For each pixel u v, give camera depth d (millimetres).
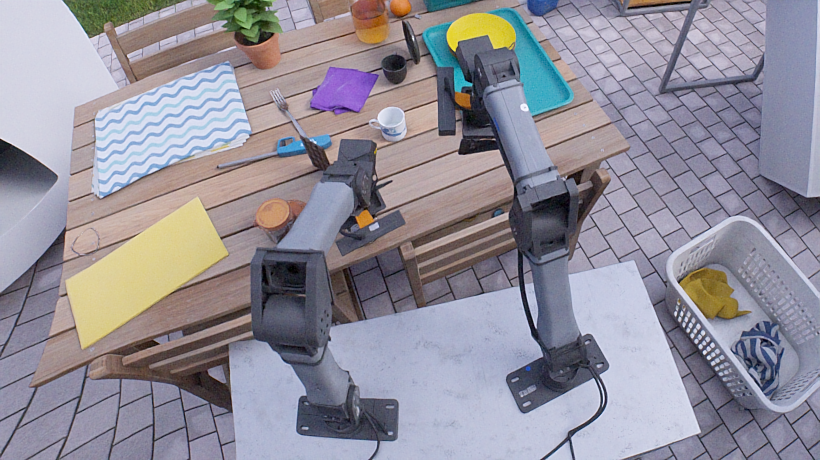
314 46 1534
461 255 1186
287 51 1522
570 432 897
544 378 951
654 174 2169
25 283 1756
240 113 1351
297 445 869
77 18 2686
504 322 1034
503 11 1633
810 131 1811
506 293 1070
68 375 1569
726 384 1618
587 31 2712
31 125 1636
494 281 1863
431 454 879
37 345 1628
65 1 2809
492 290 1843
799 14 1849
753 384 1412
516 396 940
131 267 1075
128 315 1001
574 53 2608
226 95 1389
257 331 632
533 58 1525
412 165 1283
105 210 1164
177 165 1260
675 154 2236
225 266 1103
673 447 1527
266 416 897
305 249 661
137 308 1014
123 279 1054
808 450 1495
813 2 1757
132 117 1336
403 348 996
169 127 1322
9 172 1933
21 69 1587
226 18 1316
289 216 1101
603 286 1085
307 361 679
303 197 1218
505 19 1630
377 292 1826
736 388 1558
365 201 870
